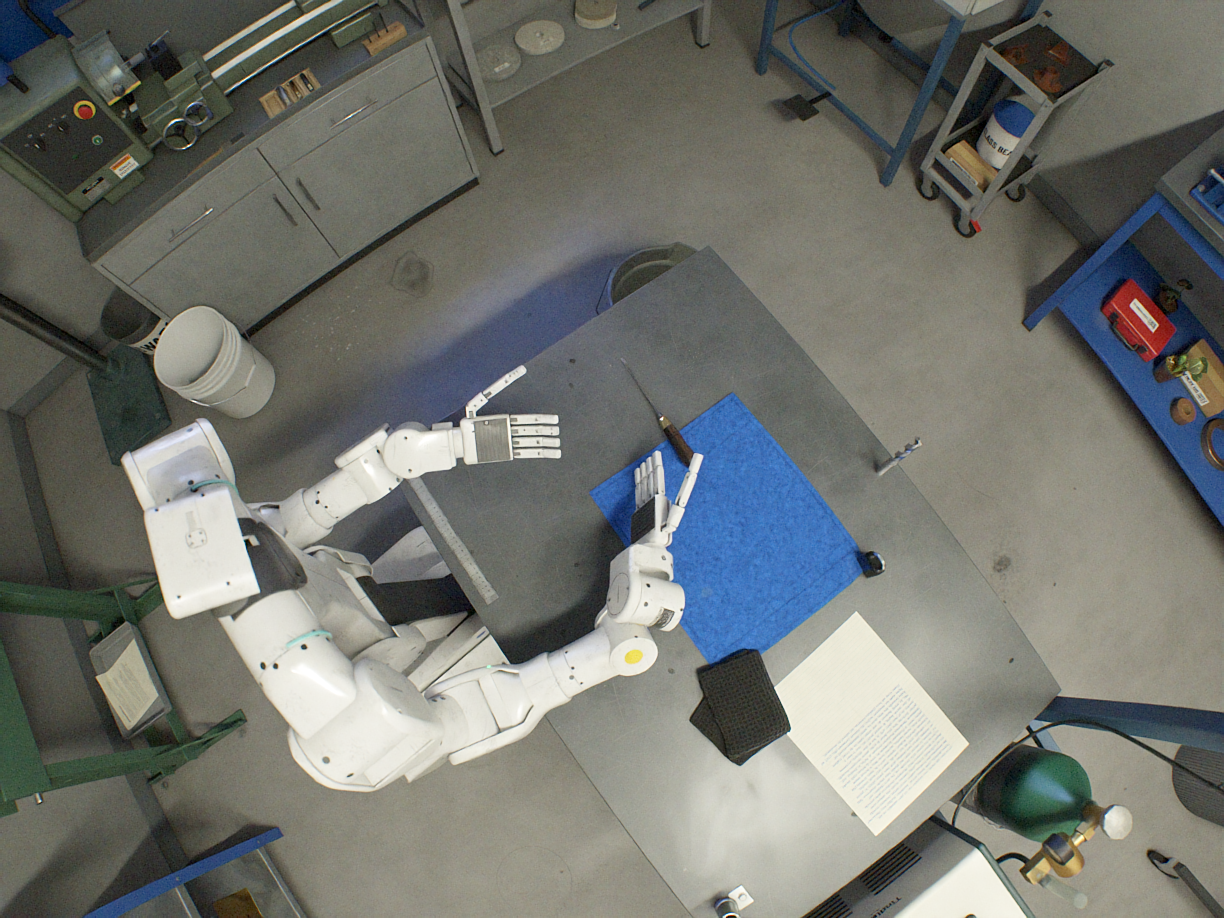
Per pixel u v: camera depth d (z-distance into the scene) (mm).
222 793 1853
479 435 1080
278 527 1030
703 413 1207
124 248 1600
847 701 1052
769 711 1023
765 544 1133
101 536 2133
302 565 830
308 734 662
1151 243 1904
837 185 2338
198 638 2006
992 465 2005
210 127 1590
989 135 1997
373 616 1069
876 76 2499
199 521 600
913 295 2191
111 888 1456
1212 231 1250
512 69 2252
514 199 2399
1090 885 1590
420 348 2246
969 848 892
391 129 1914
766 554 1128
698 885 982
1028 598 1875
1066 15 1672
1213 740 635
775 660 1082
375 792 1843
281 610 679
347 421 2188
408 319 2282
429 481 1208
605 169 2413
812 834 993
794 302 2208
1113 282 1930
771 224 2301
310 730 662
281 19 1583
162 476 732
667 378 1235
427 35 1695
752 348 1242
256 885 1621
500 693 961
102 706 1882
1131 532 1900
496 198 2406
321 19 1596
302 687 653
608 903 1715
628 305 1283
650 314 1275
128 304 2212
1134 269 1940
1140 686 1752
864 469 1163
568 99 2532
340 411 2200
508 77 2271
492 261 2326
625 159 2421
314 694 658
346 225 2143
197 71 1450
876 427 2067
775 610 1101
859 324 2171
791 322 2187
